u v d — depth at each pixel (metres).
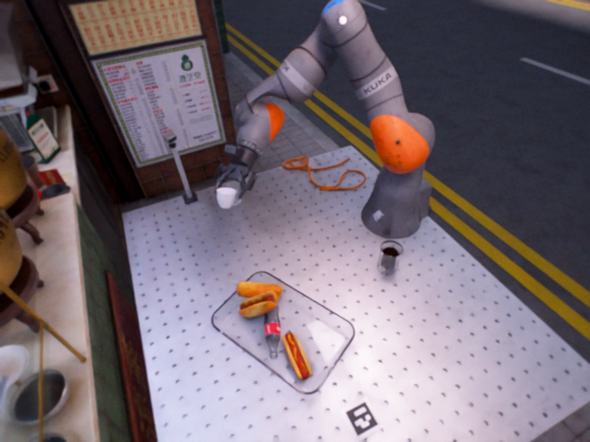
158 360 1.047
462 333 1.073
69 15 1.806
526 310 1.120
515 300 1.147
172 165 2.605
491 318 1.105
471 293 1.172
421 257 1.288
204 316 1.147
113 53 1.982
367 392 0.961
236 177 1.140
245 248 1.351
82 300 0.992
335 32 0.973
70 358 0.867
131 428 0.970
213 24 2.142
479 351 1.031
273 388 0.978
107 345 1.066
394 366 1.009
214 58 2.267
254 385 0.986
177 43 2.099
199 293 1.212
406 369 1.006
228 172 1.147
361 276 1.238
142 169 2.516
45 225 1.212
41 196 1.445
